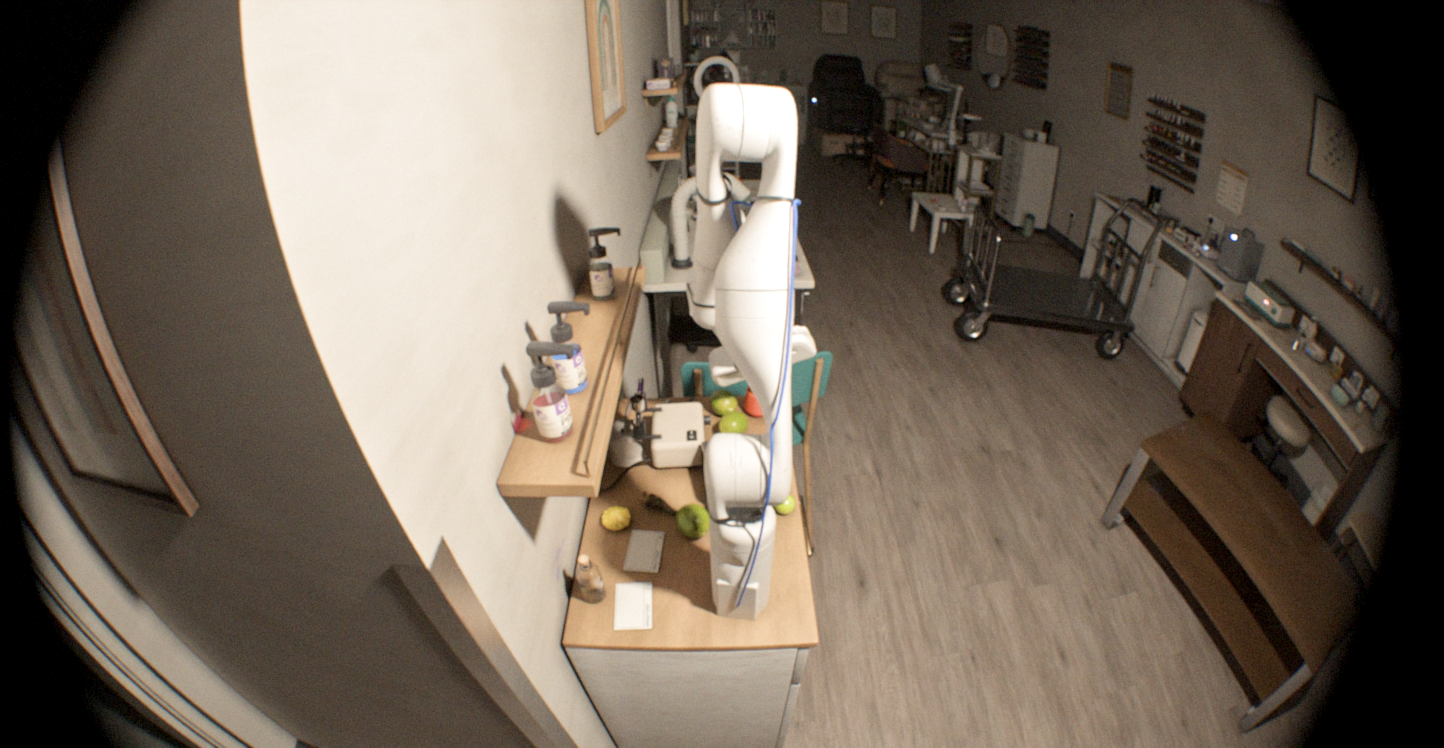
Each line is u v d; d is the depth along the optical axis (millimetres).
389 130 368
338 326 327
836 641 1591
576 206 1006
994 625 1565
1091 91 3398
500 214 632
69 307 249
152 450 345
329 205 305
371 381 371
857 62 6616
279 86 227
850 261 3935
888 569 1802
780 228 592
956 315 3254
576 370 729
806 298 3455
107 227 226
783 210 590
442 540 469
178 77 180
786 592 865
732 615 826
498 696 603
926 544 1875
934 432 2374
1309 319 1538
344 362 335
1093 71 3283
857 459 2261
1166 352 2626
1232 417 1940
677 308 3082
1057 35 3628
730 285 608
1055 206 4372
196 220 241
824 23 6841
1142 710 1166
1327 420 1182
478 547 551
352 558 439
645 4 1943
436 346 480
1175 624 1387
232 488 393
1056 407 2473
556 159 861
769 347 617
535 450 657
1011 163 4411
